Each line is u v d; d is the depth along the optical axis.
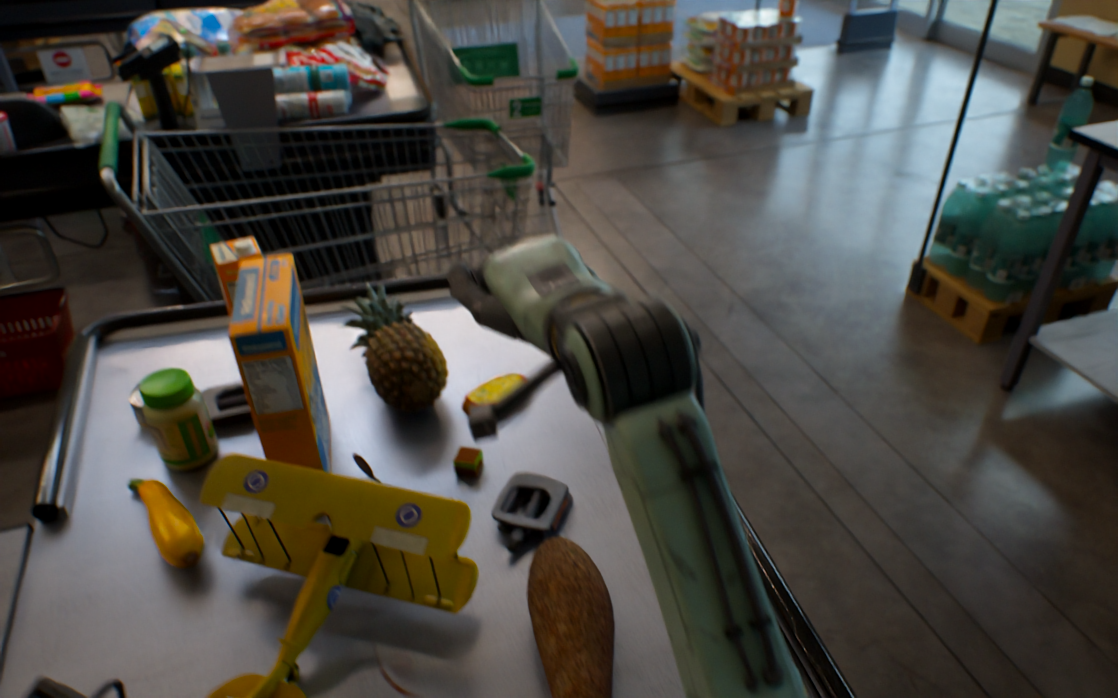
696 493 0.482
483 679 0.908
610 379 0.485
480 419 0.550
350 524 0.907
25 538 1.071
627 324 0.496
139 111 2.443
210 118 2.262
